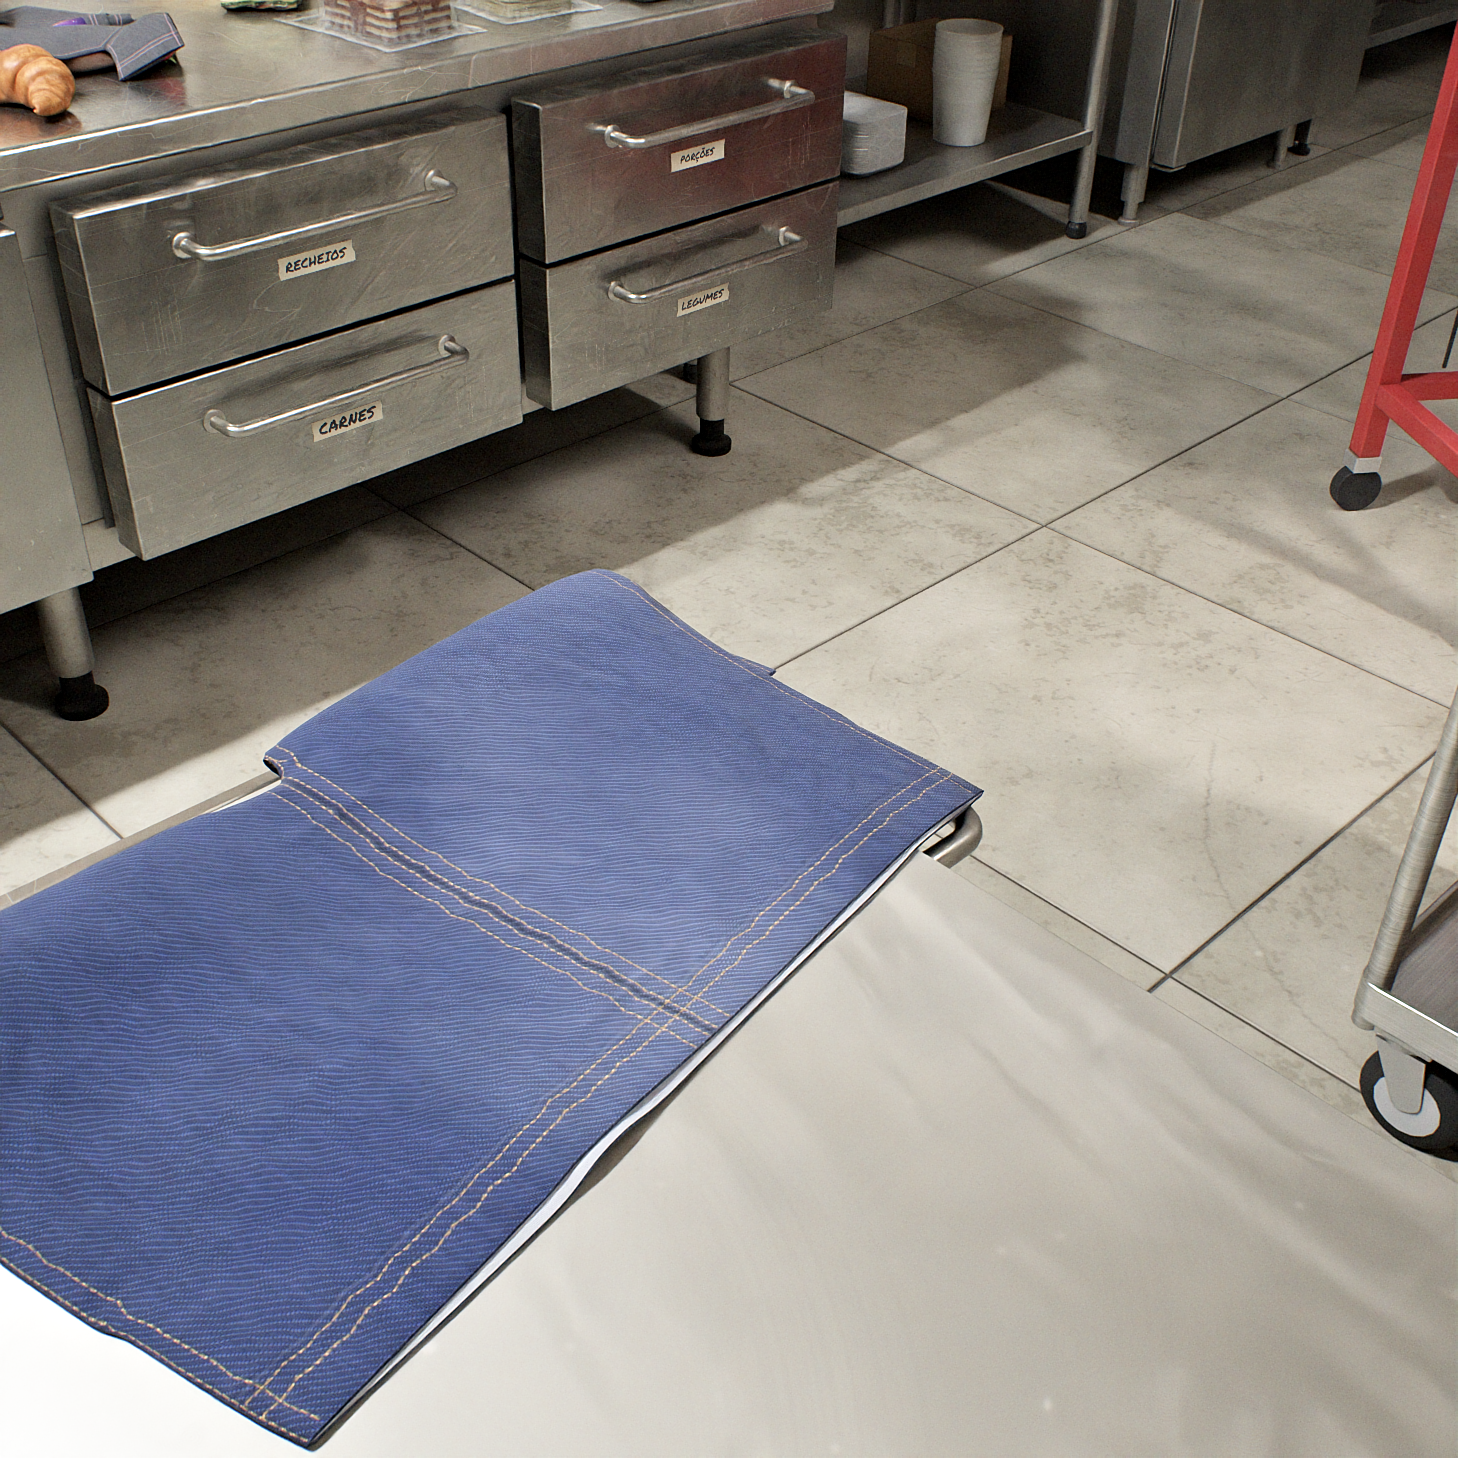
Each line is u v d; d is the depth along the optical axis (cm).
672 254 215.4
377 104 182.0
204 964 50.1
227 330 175.7
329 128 181.6
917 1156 46.3
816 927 53.2
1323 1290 43.0
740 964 51.8
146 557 180.5
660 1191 45.1
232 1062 47.7
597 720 61.3
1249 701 212.1
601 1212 44.5
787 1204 44.9
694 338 224.8
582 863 55.3
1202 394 286.5
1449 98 218.8
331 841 55.2
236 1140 45.6
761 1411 40.0
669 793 58.5
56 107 163.5
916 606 228.9
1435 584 236.6
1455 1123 148.9
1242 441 272.2
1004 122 336.7
